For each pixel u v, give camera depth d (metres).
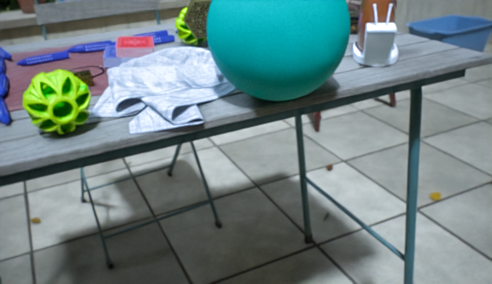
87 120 0.587
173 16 2.627
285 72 0.532
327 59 0.540
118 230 1.586
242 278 1.349
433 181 1.776
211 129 0.609
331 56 0.542
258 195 1.744
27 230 1.614
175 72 0.702
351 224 1.555
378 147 2.053
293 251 1.445
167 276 1.369
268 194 1.747
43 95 0.513
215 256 1.440
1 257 1.485
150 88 0.652
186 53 0.756
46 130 0.528
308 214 1.424
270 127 2.301
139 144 0.547
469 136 2.108
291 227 1.557
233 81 0.577
